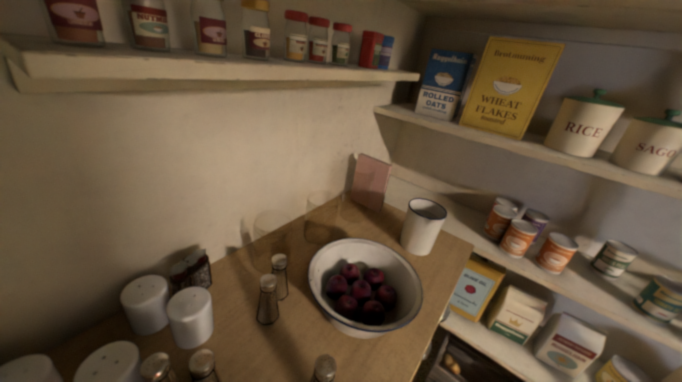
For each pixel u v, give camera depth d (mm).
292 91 649
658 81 753
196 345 472
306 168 812
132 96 401
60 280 417
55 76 225
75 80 331
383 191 924
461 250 834
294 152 740
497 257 878
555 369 974
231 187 613
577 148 728
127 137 416
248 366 459
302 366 471
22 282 382
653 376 954
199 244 603
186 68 302
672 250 833
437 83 915
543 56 723
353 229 853
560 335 928
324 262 626
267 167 680
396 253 653
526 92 767
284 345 499
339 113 839
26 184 347
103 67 247
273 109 624
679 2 521
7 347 397
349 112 882
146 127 431
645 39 732
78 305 452
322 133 808
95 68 243
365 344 522
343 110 850
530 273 830
